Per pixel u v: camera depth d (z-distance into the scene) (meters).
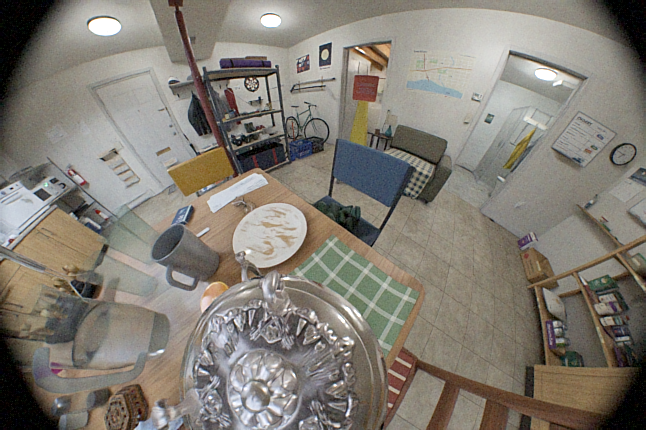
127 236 0.921
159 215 1.248
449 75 0.901
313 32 1.335
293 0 0.621
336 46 1.437
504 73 0.911
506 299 0.621
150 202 1.460
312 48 1.660
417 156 1.610
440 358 0.474
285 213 0.347
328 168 2.058
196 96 1.350
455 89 0.957
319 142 2.595
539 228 0.826
